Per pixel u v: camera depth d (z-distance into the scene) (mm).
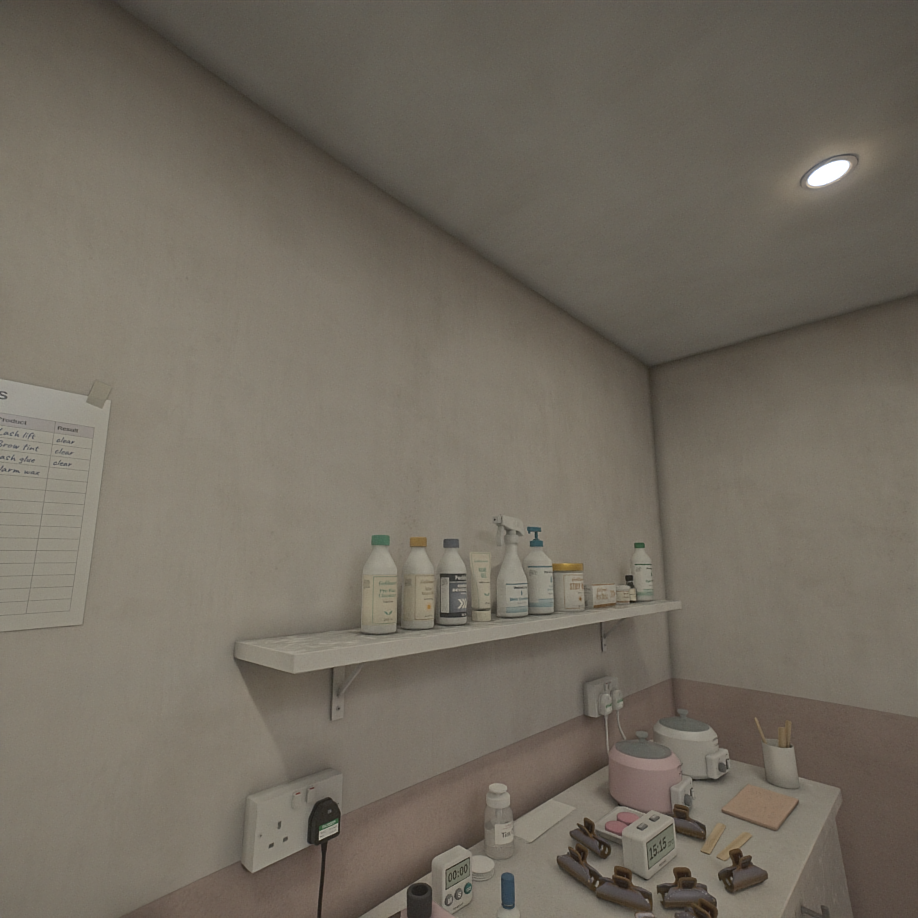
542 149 1031
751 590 1801
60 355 671
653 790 1190
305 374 936
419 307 1179
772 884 960
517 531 1186
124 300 733
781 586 1742
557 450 1542
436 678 1077
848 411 1678
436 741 1056
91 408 687
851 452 1659
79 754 638
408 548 1065
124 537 697
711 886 946
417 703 1031
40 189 682
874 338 1659
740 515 1855
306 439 921
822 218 1249
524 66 864
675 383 2080
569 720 1413
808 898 1079
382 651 764
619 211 1211
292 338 925
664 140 1013
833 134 1014
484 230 1278
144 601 705
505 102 928
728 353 1954
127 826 665
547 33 813
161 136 802
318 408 947
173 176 807
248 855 744
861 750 1560
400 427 1090
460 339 1273
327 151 1034
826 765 1610
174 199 803
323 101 926
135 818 672
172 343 773
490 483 1289
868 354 1663
